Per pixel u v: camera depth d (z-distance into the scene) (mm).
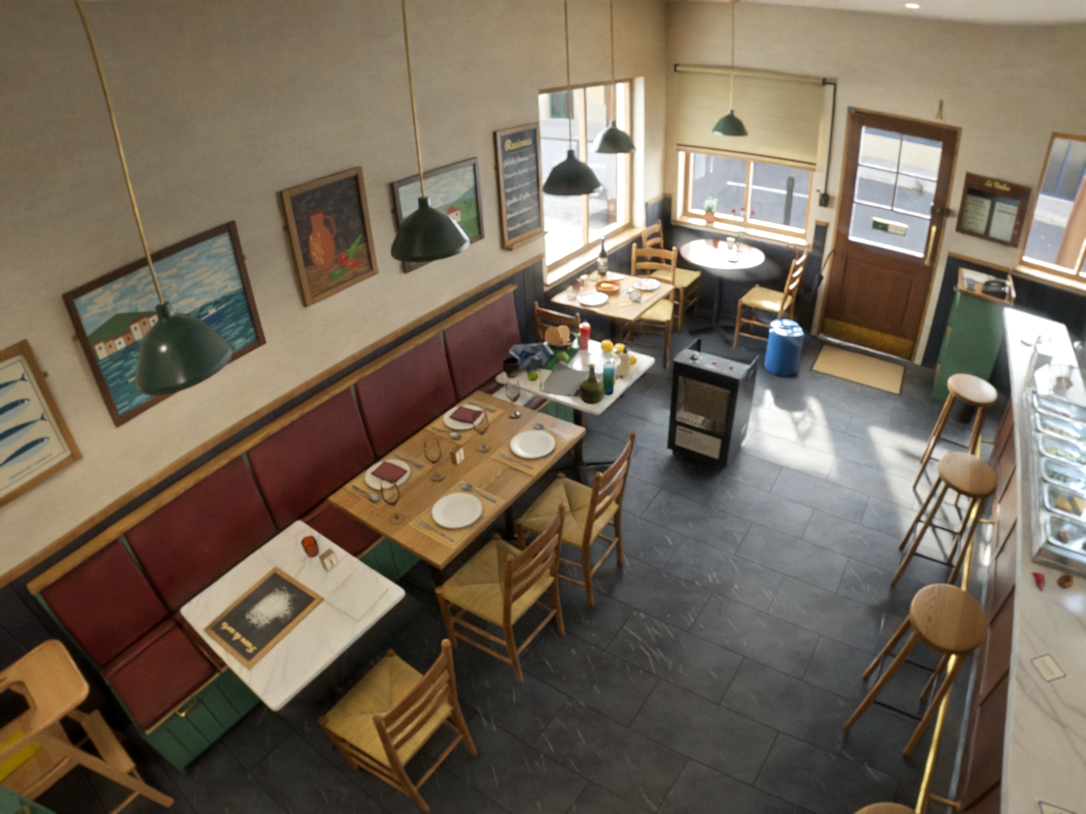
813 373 4799
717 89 4725
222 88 2019
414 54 2748
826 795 2051
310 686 2620
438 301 3491
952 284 4355
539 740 2399
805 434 4118
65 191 1653
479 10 2981
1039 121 3364
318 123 2456
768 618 2864
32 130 1505
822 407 4385
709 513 3527
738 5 4246
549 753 2345
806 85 4281
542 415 3122
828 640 2710
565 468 3875
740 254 5036
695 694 2546
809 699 2452
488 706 2548
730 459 3800
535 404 3736
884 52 3795
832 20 3893
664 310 4819
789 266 5181
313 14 2211
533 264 4146
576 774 2258
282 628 2026
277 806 2091
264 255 2460
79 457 1941
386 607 2128
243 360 2527
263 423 2699
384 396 3252
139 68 1715
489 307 3818
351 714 2060
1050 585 1545
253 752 2298
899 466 3759
